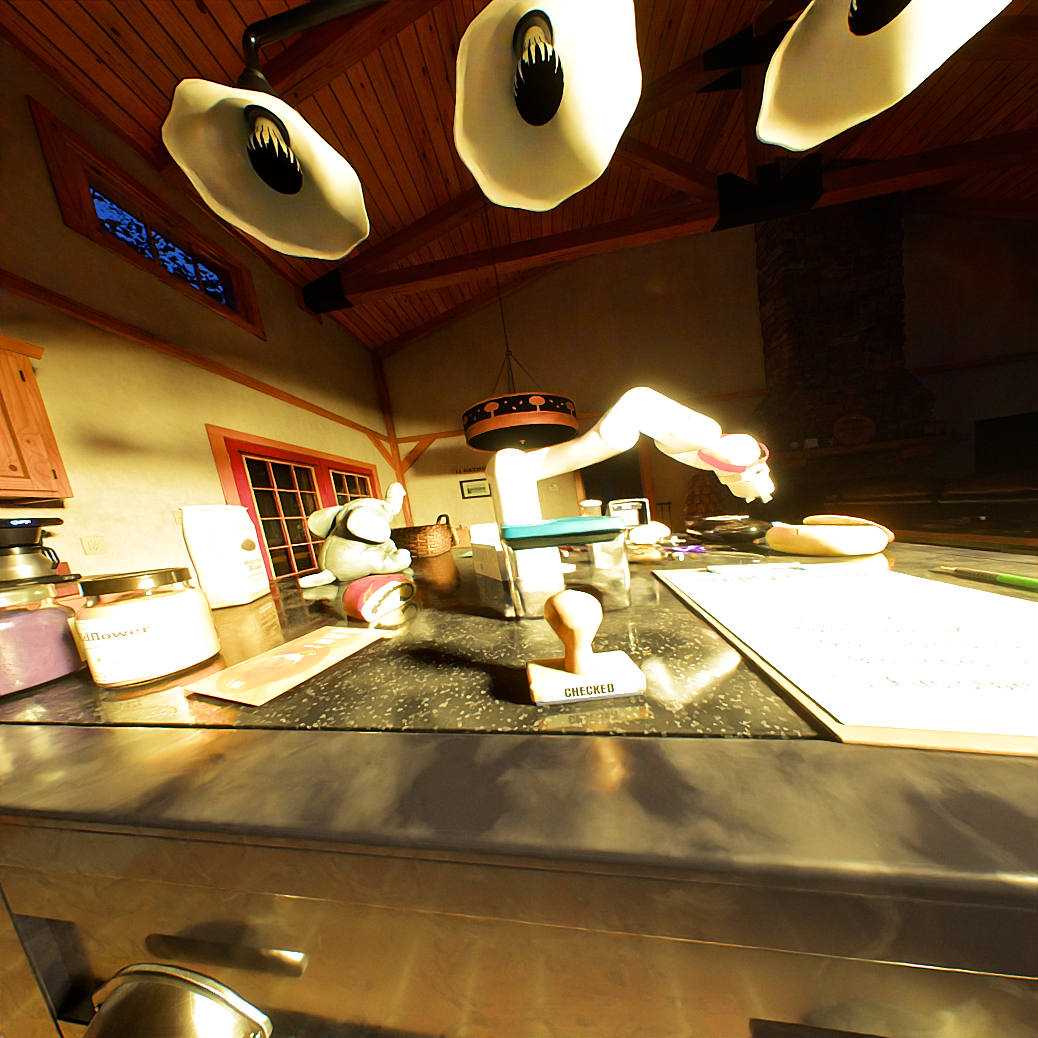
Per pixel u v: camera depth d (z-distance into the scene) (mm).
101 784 133
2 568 1068
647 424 529
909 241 3458
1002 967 77
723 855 86
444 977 134
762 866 83
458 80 321
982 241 3373
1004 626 190
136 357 1766
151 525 1722
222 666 244
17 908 158
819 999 102
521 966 118
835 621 217
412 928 123
